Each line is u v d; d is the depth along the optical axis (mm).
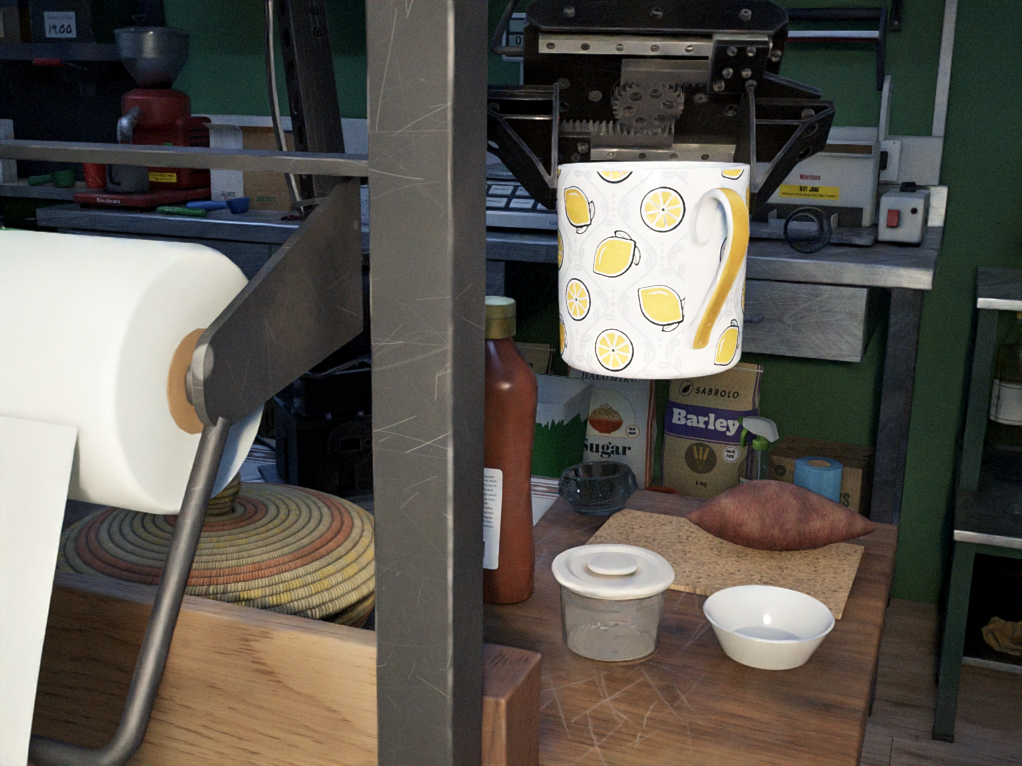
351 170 410
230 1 3080
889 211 2259
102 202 2665
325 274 419
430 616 435
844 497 2521
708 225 466
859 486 2500
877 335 2692
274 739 554
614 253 474
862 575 925
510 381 822
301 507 775
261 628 542
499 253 2305
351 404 997
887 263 2072
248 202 2621
